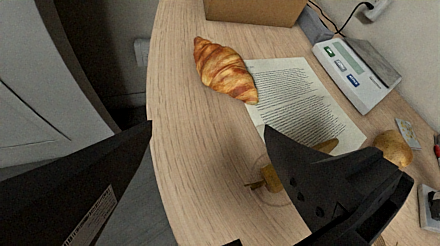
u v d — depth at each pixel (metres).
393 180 0.051
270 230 0.067
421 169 0.283
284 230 0.074
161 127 0.057
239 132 0.118
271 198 0.091
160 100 0.066
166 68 0.085
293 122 0.185
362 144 0.245
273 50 0.264
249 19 0.248
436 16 0.526
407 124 0.404
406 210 0.169
